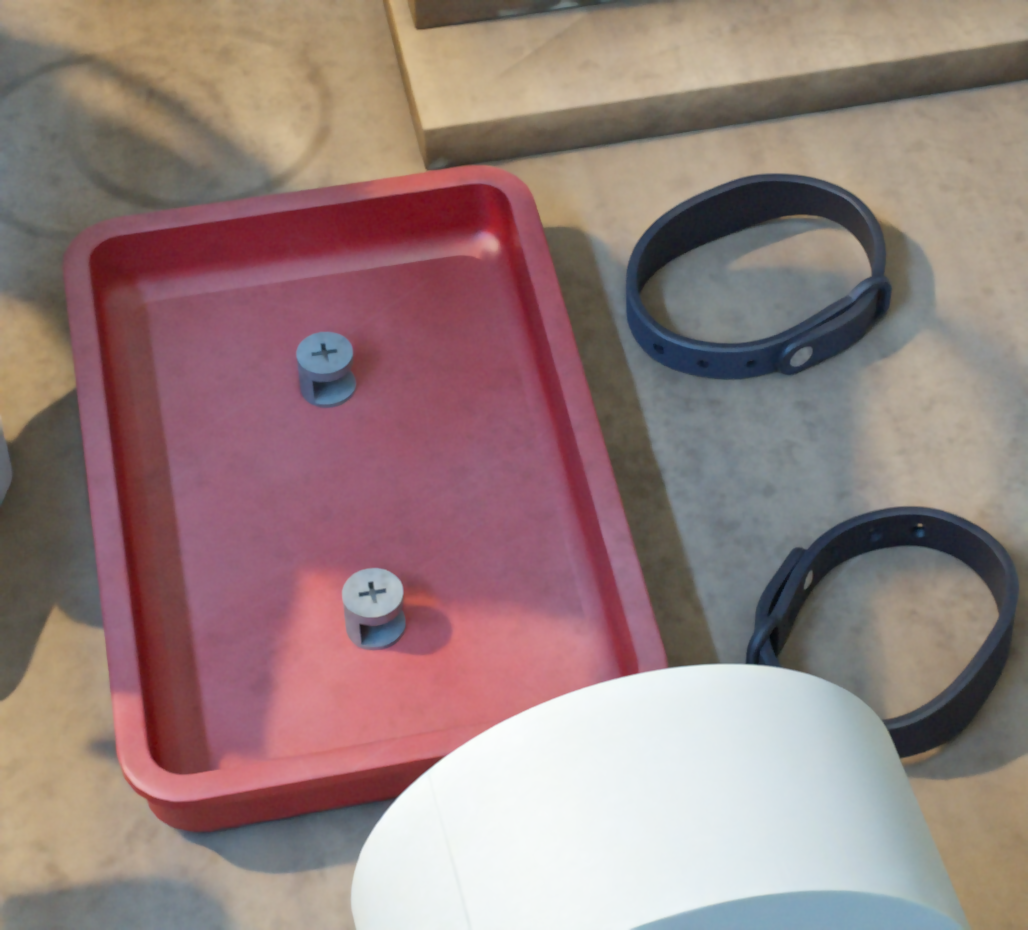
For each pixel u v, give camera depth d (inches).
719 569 24.96
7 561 25.15
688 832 17.70
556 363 25.46
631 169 28.68
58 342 27.06
